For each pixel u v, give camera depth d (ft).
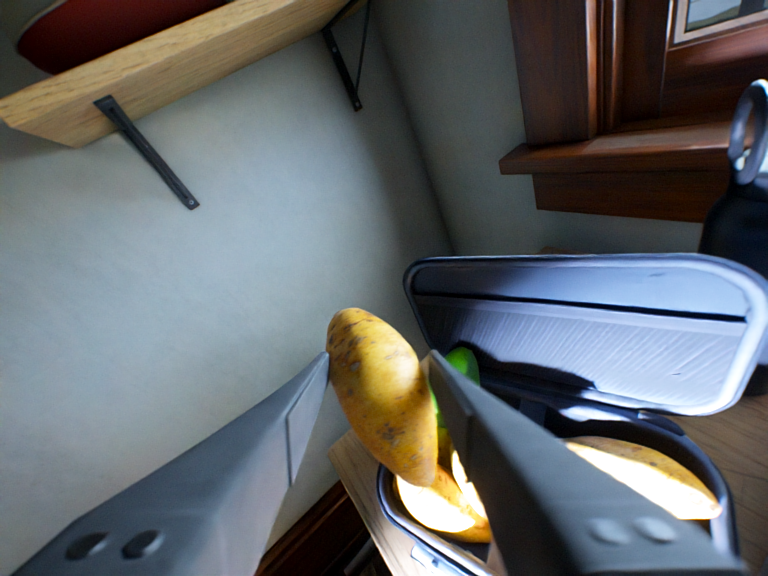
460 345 1.135
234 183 1.751
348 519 3.190
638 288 0.688
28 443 1.618
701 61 1.076
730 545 0.630
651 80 1.202
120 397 1.780
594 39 1.164
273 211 1.911
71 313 1.547
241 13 0.998
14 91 1.239
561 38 1.200
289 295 2.141
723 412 0.937
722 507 0.672
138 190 1.538
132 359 1.753
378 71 1.988
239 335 2.040
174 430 2.006
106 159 1.442
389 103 2.095
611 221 1.575
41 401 1.593
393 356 0.508
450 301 1.001
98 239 1.515
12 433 1.570
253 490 0.224
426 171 2.432
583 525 0.167
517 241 2.176
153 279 1.688
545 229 1.924
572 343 0.857
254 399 2.247
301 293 2.184
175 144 1.559
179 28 0.932
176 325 1.820
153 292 1.706
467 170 2.106
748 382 0.899
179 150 1.575
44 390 1.585
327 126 1.925
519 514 0.202
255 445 0.246
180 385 1.938
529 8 1.216
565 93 1.310
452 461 0.882
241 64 1.509
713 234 0.746
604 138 1.313
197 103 1.555
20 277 1.412
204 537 0.166
